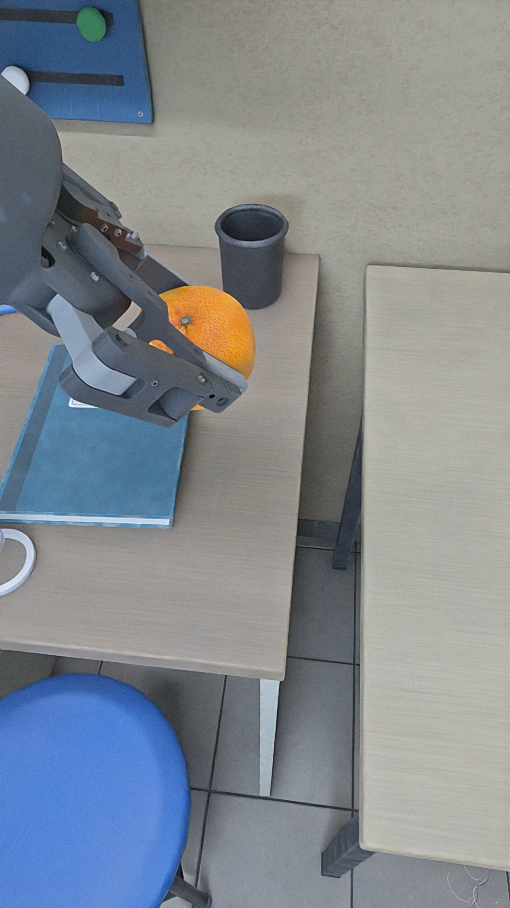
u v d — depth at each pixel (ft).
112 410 0.697
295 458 1.972
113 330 0.639
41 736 2.355
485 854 1.320
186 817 2.228
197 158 2.392
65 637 1.616
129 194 2.546
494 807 1.372
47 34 2.069
